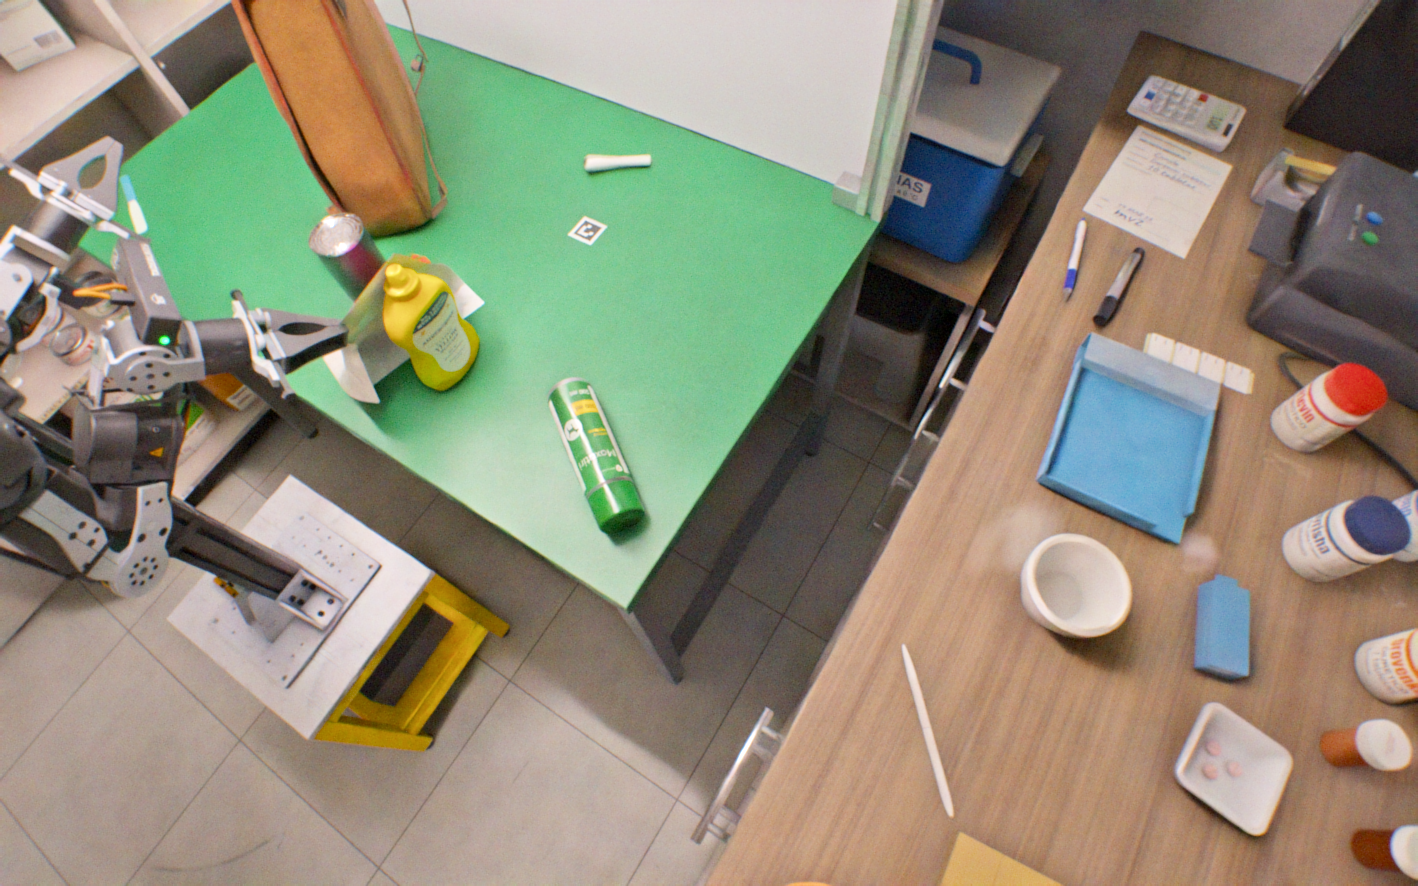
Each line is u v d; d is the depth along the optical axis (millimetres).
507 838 1353
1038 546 609
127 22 1193
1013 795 568
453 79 1202
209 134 1177
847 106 905
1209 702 591
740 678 1478
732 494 1679
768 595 1560
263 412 1734
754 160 1061
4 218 1304
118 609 1614
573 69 1133
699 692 1469
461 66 1220
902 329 1521
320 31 763
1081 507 684
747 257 969
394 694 1316
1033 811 561
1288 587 634
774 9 847
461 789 1399
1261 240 751
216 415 1711
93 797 1412
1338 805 544
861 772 584
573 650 1524
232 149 1151
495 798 1389
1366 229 659
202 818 1388
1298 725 577
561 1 1025
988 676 615
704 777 1390
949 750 588
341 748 1446
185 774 1430
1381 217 661
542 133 1118
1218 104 933
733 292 941
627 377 886
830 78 884
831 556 1594
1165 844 542
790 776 585
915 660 625
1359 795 546
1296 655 605
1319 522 609
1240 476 690
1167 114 928
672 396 869
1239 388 737
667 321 924
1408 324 651
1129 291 807
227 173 1122
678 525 788
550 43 1112
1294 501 674
